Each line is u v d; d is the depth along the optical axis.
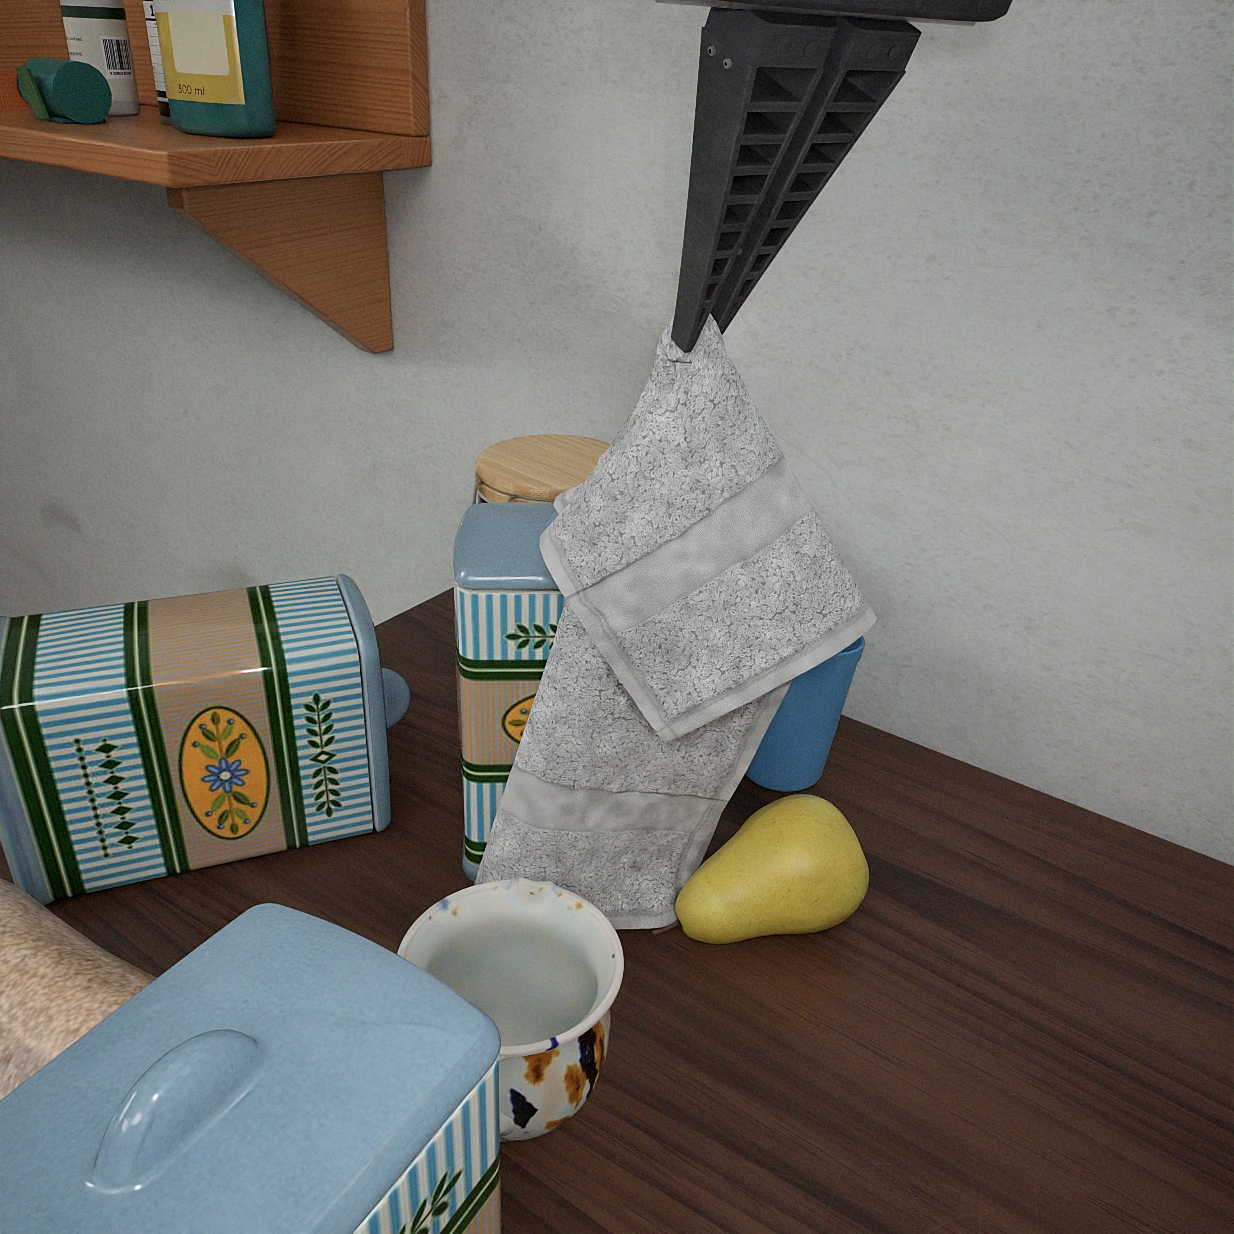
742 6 0.300
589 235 0.705
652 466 0.402
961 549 0.633
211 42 0.647
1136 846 0.598
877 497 0.652
